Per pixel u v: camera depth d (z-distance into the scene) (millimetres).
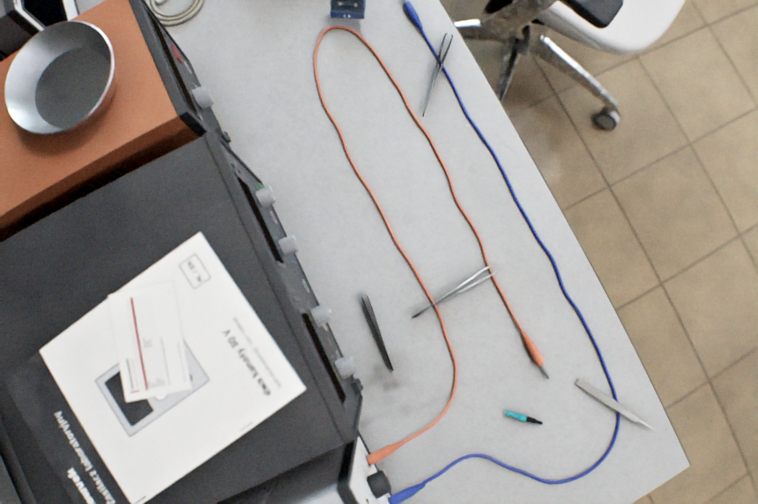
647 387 495
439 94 538
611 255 1302
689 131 1355
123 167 405
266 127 532
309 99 536
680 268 1298
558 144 1344
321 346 381
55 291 346
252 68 541
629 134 1351
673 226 1315
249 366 338
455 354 499
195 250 349
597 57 1383
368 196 522
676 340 1271
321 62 543
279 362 338
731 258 1303
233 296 345
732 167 1341
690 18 1409
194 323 342
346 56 544
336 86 539
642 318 1279
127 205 356
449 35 548
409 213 519
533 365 498
